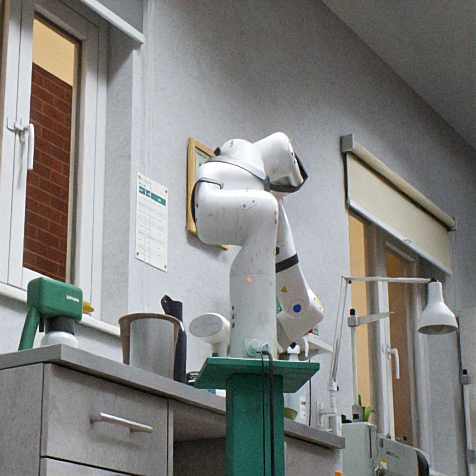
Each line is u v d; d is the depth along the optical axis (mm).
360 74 4599
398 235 4604
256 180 2063
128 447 2013
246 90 3767
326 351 3593
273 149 2232
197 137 3458
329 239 4120
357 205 4311
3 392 1947
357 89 4550
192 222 3308
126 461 2002
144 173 3188
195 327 2750
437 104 5213
